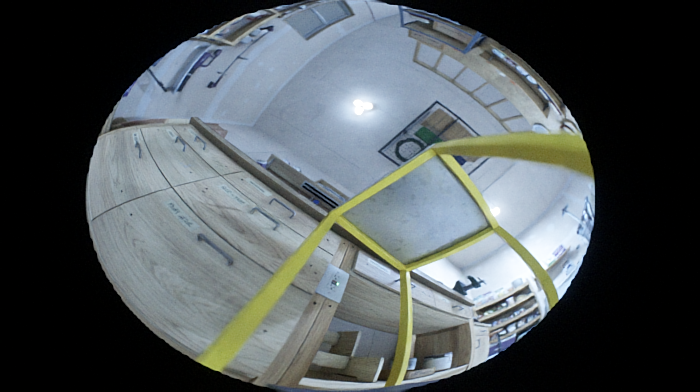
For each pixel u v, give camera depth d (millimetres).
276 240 414
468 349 280
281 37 1057
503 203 2307
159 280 138
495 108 1643
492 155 143
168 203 269
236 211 406
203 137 565
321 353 329
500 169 2096
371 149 2595
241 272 277
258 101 2335
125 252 109
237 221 382
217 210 365
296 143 2860
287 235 455
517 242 276
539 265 161
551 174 1631
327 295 360
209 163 477
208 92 1360
